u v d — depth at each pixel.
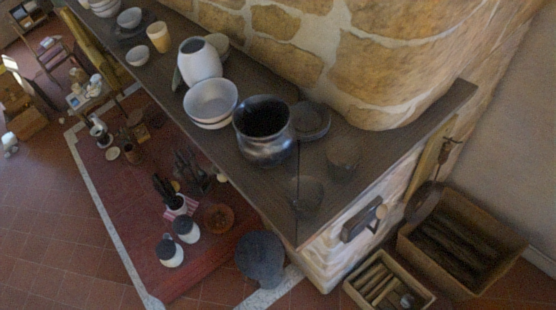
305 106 0.828
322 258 1.433
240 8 0.992
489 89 1.296
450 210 1.884
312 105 0.820
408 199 1.439
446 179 1.910
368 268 1.950
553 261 1.520
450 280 1.568
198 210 2.261
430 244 1.801
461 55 0.646
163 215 2.317
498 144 1.464
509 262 1.484
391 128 0.730
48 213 3.210
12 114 4.165
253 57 1.035
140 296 2.378
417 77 0.622
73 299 2.543
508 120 1.354
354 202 0.674
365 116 0.734
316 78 0.824
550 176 1.316
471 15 0.563
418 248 1.687
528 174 1.406
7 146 4.096
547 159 1.288
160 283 2.029
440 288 1.740
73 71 3.824
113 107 3.879
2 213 3.439
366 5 0.608
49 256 2.884
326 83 0.809
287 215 0.699
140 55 1.266
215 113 0.914
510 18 0.728
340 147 0.751
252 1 0.925
